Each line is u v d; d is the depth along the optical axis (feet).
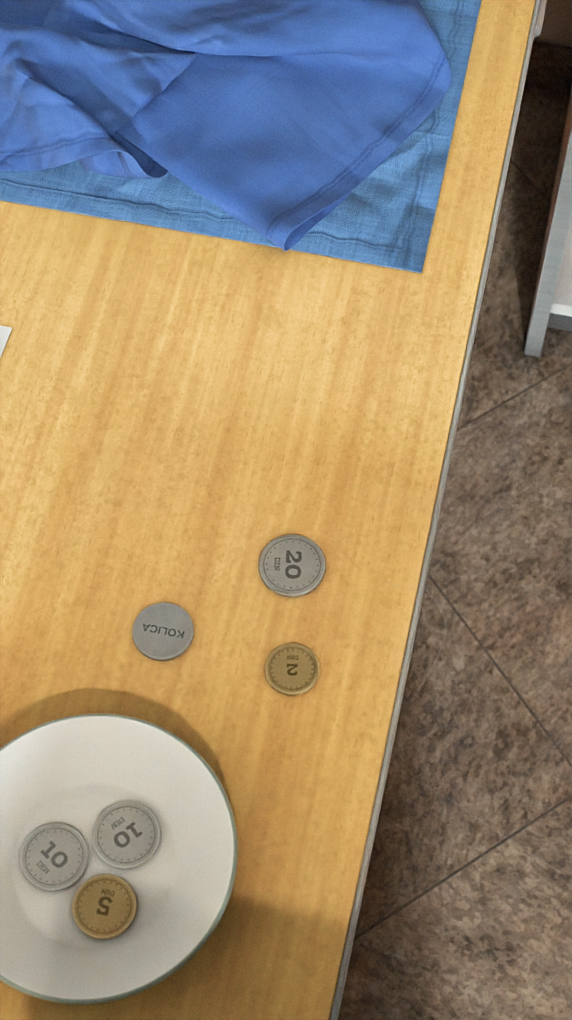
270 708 2.038
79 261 2.371
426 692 5.170
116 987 1.806
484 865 4.902
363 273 2.350
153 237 2.389
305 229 2.379
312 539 2.149
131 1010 1.866
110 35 2.559
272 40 2.486
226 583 2.121
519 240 6.001
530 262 5.953
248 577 2.124
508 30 2.568
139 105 2.445
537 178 6.137
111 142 2.345
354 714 2.032
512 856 4.913
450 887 4.873
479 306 2.324
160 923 1.878
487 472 5.542
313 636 2.083
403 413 2.237
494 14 2.585
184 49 2.519
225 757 2.009
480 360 5.756
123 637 2.088
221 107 2.486
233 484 2.190
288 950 1.895
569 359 5.751
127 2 2.529
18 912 1.891
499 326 5.823
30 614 2.106
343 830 1.962
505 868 4.897
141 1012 1.865
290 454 2.210
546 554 5.391
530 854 4.915
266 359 2.283
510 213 6.061
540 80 6.314
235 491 2.185
